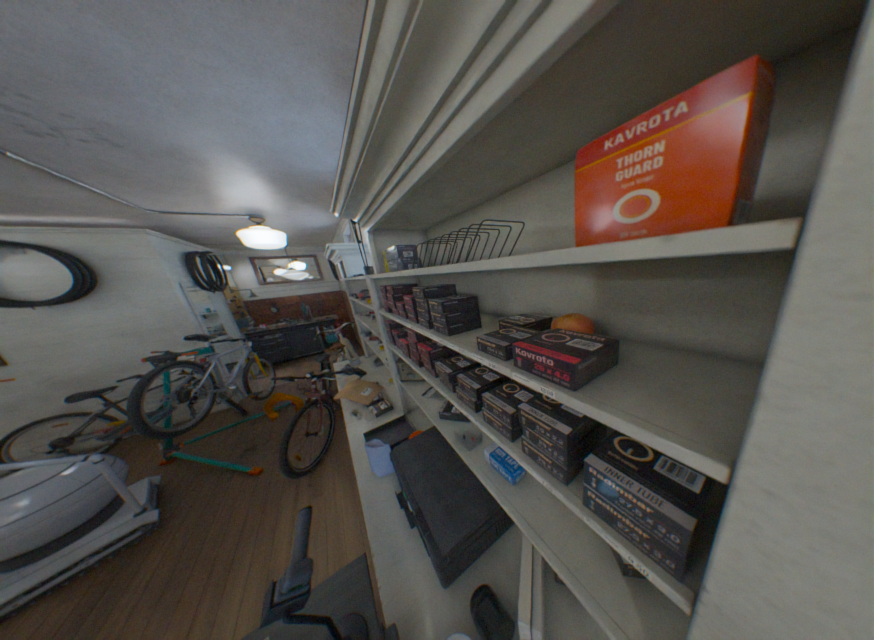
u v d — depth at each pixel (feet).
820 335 0.383
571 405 0.887
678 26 0.620
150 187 4.949
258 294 13.722
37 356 6.347
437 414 2.821
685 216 0.551
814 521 0.445
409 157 1.336
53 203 5.315
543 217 1.673
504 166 1.399
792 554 0.483
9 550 3.357
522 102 0.859
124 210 6.108
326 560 3.735
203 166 4.304
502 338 1.352
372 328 4.977
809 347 0.395
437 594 1.868
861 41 0.299
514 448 1.387
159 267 7.288
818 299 0.375
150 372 4.433
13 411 6.283
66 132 3.151
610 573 1.271
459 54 0.776
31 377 6.349
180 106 2.881
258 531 4.276
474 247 2.455
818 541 0.448
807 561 0.468
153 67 2.361
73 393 6.780
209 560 3.877
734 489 0.535
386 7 0.729
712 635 0.669
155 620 3.216
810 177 0.786
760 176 0.867
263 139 3.668
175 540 4.239
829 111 0.729
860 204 0.327
